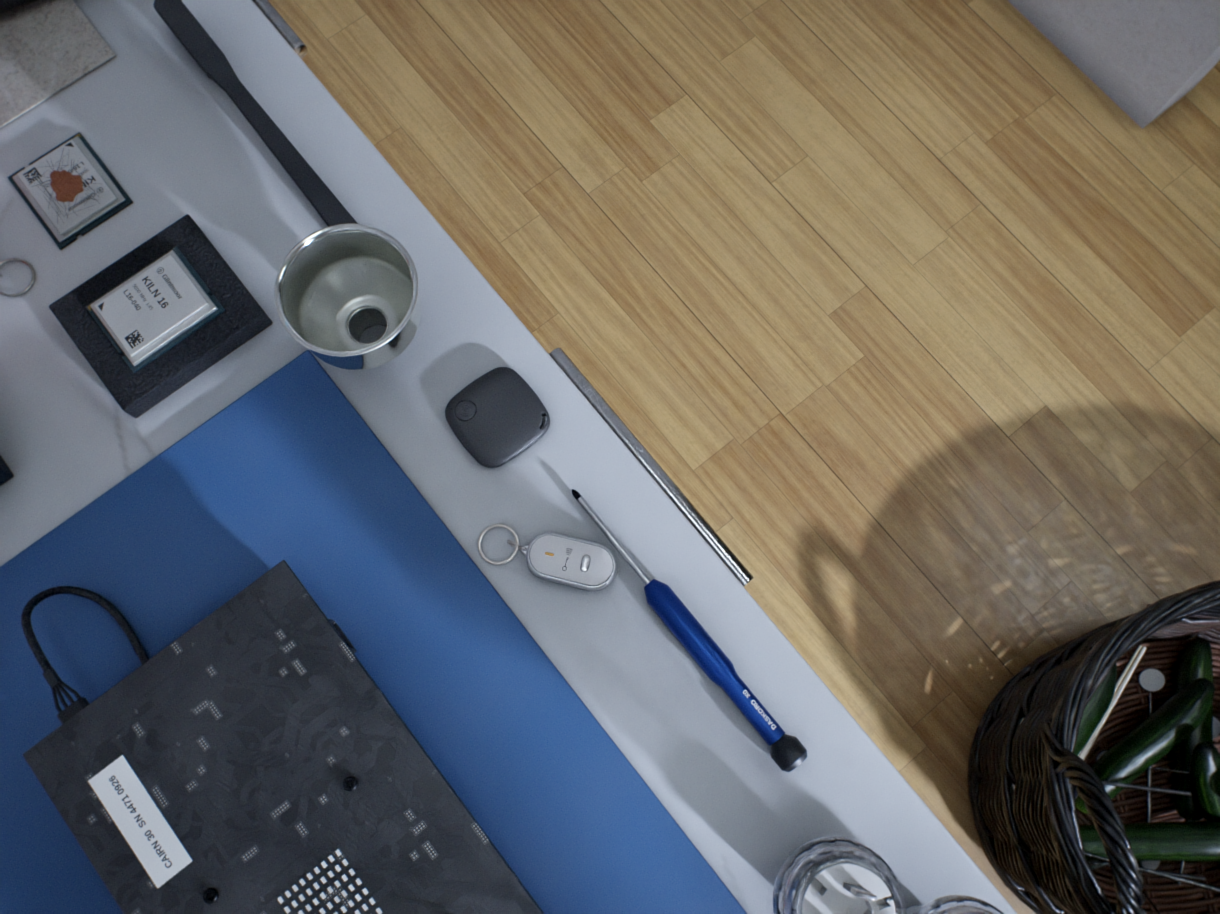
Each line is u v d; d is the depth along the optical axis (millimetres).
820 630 1156
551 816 379
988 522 1191
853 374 1236
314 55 1339
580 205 1289
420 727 387
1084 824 1091
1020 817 977
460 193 1291
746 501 1193
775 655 398
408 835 345
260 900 339
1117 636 932
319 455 413
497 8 1362
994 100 1337
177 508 407
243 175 449
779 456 1208
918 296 1263
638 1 1368
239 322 418
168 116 456
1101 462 1212
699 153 1310
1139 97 1302
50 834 375
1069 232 1289
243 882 340
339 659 359
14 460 414
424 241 442
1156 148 1322
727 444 1211
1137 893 789
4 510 409
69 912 368
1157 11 1202
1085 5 1280
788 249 1277
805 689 395
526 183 1296
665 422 1216
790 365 1237
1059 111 1334
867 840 381
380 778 349
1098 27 1285
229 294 421
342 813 346
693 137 1316
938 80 1343
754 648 399
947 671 1146
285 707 355
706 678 396
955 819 1105
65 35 464
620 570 406
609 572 399
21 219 442
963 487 1201
